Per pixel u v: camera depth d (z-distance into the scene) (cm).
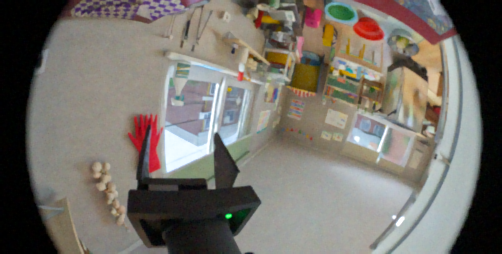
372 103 260.8
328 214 135.7
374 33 96.7
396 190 196.8
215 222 8.8
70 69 13.8
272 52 154.7
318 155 323.8
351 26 115.3
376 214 130.9
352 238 97.7
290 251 88.1
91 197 30.6
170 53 53.1
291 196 162.3
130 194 6.1
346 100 307.5
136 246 54.3
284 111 380.9
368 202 159.4
